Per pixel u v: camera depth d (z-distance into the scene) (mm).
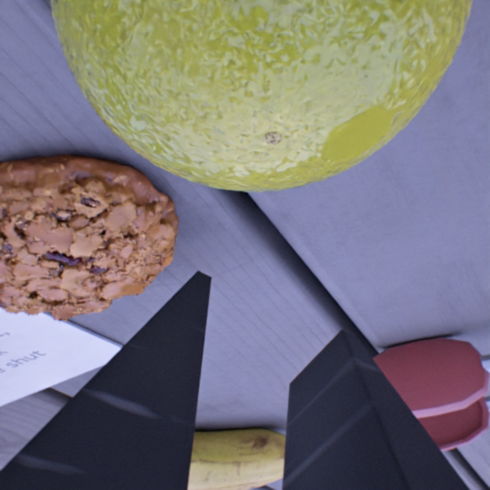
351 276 327
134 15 115
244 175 132
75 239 231
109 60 122
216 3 110
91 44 123
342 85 117
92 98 134
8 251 233
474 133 253
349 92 118
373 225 293
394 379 387
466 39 215
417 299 357
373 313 364
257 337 368
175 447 52
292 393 82
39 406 398
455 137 253
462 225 304
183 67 115
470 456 626
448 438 448
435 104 237
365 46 115
